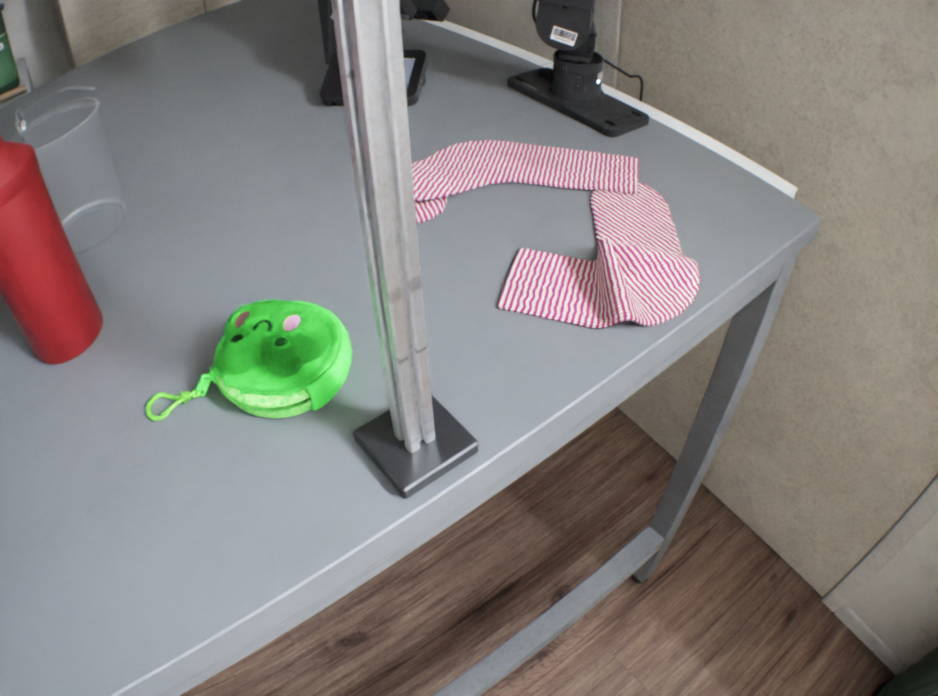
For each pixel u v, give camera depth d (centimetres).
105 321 53.9
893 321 81.7
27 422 46.3
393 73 24.4
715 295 53.5
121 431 45.7
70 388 48.7
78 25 123.2
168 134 77.7
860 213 78.8
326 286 55.4
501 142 69.9
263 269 57.3
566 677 115.8
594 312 51.8
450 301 53.6
